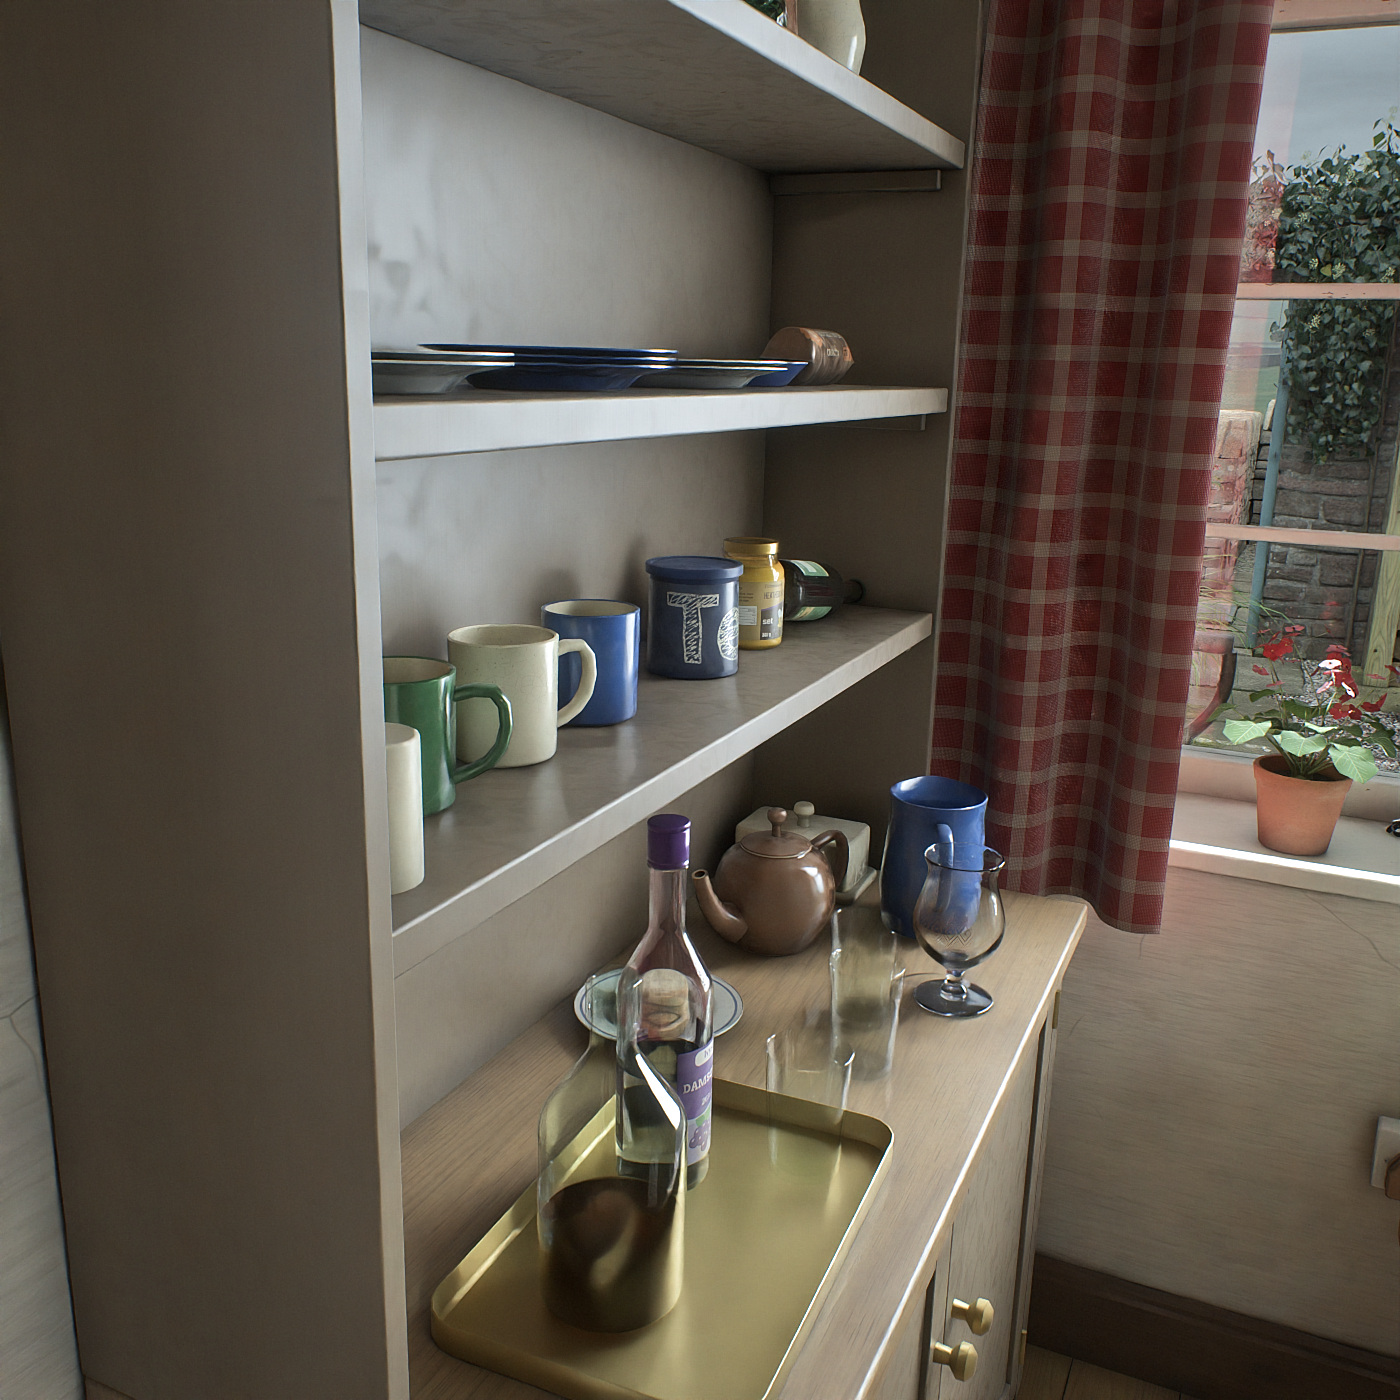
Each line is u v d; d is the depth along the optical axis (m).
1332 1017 1.718
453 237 1.024
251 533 0.629
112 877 0.725
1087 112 1.509
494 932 1.210
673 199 1.348
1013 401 1.664
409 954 0.696
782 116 1.195
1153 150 1.553
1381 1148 1.690
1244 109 1.433
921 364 1.551
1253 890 1.727
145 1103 0.755
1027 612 1.656
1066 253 1.547
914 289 1.536
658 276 1.339
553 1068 1.218
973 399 1.691
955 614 1.763
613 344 1.273
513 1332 0.884
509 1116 1.139
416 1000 1.109
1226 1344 1.862
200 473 0.634
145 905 0.718
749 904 1.428
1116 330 1.608
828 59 1.073
